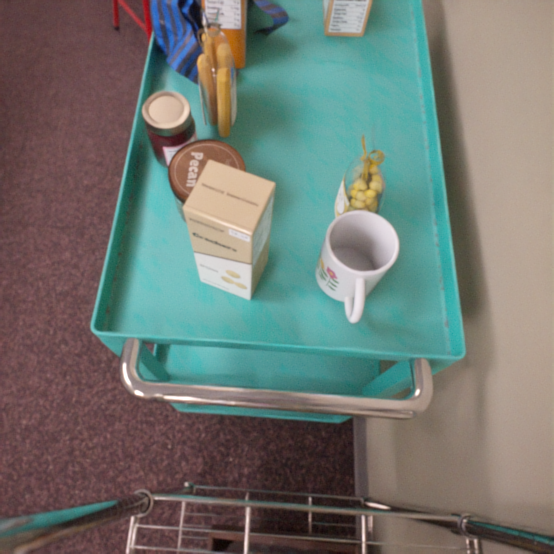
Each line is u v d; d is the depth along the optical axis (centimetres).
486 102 67.3
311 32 79.3
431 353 56.9
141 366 71.8
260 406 51.8
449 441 72.6
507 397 56.9
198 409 120.4
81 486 127.6
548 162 51.5
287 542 96.4
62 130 177.0
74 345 143.4
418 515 61.5
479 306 65.6
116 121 178.9
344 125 71.3
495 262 61.9
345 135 70.5
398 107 72.7
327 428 133.8
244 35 70.2
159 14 70.3
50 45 195.1
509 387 56.6
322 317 58.7
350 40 78.6
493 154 64.3
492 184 64.0
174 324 58.3
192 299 59.6
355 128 71.0
